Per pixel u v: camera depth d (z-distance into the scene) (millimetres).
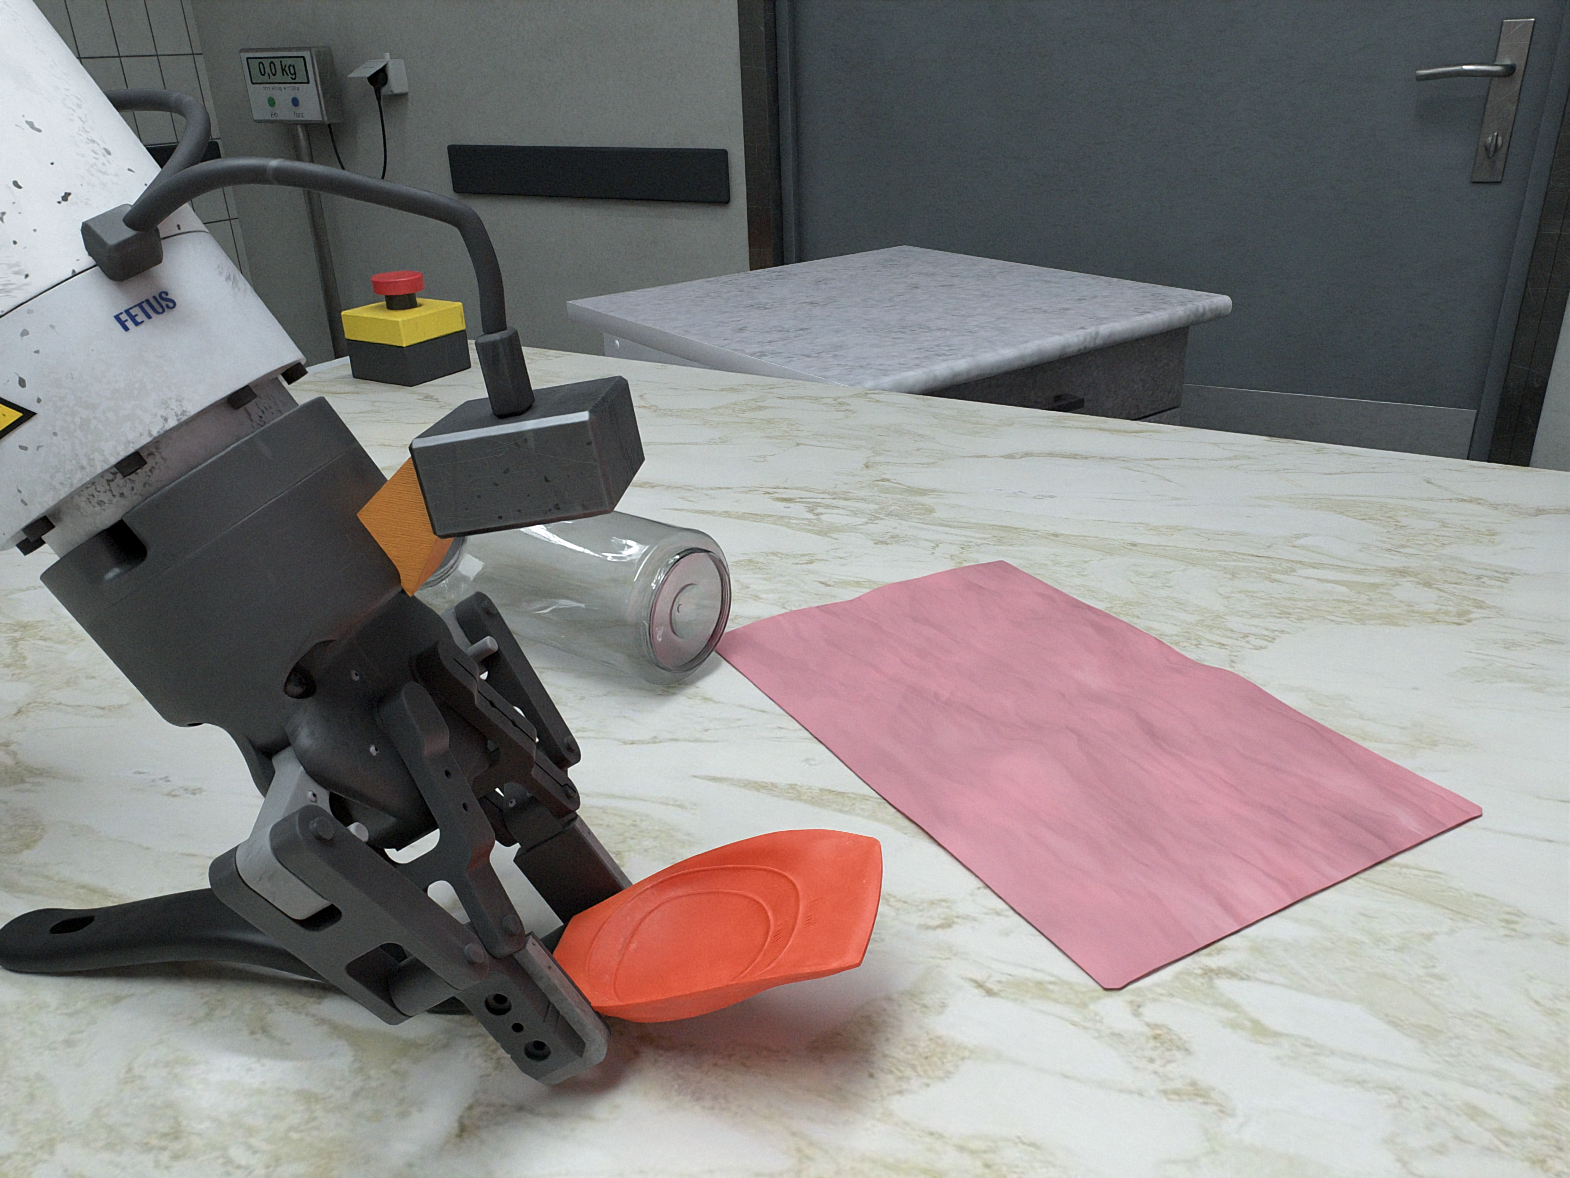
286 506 272
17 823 443
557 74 2764
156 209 247
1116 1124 306
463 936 280
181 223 274
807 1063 327
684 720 491
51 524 266
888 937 370
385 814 291
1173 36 2198
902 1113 311
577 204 2869
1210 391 2396
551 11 2711
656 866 406
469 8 2811
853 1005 345
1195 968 354
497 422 269
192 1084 329
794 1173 296
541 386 969
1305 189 2188
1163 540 641
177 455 266
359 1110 318
